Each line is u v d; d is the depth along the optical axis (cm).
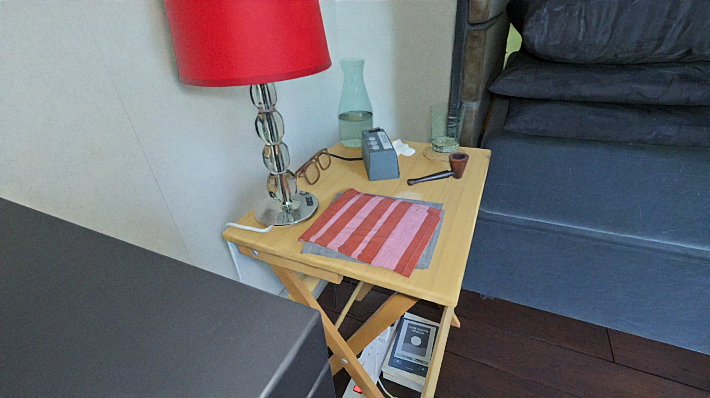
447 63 89.2
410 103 99.3
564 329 96.1
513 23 94.5
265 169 78.2
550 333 95.3
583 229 80.1
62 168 41.5
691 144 57.3
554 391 81.3
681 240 69.2
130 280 15.2
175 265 15.9
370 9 90.7
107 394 10.5
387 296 111.3
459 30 67.1
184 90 55.1
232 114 65.8
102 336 12.5
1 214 21.5
